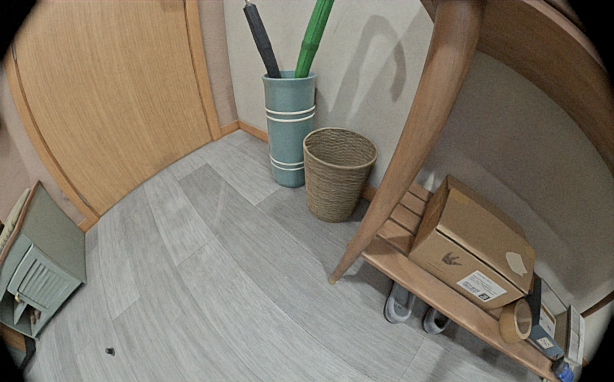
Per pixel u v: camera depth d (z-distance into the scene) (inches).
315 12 11.90
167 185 31.12
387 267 12.70
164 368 11.35
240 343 15.23
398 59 14.19
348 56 17.65
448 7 2.28
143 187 30.83
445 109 4.65
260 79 29.95
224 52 30.00
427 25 9.67
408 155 6.55
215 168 34.26
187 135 35.34
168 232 24.05
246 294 19.11
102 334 11.02
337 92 22.01
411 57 13.11
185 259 21.42
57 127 10.31
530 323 5.00
